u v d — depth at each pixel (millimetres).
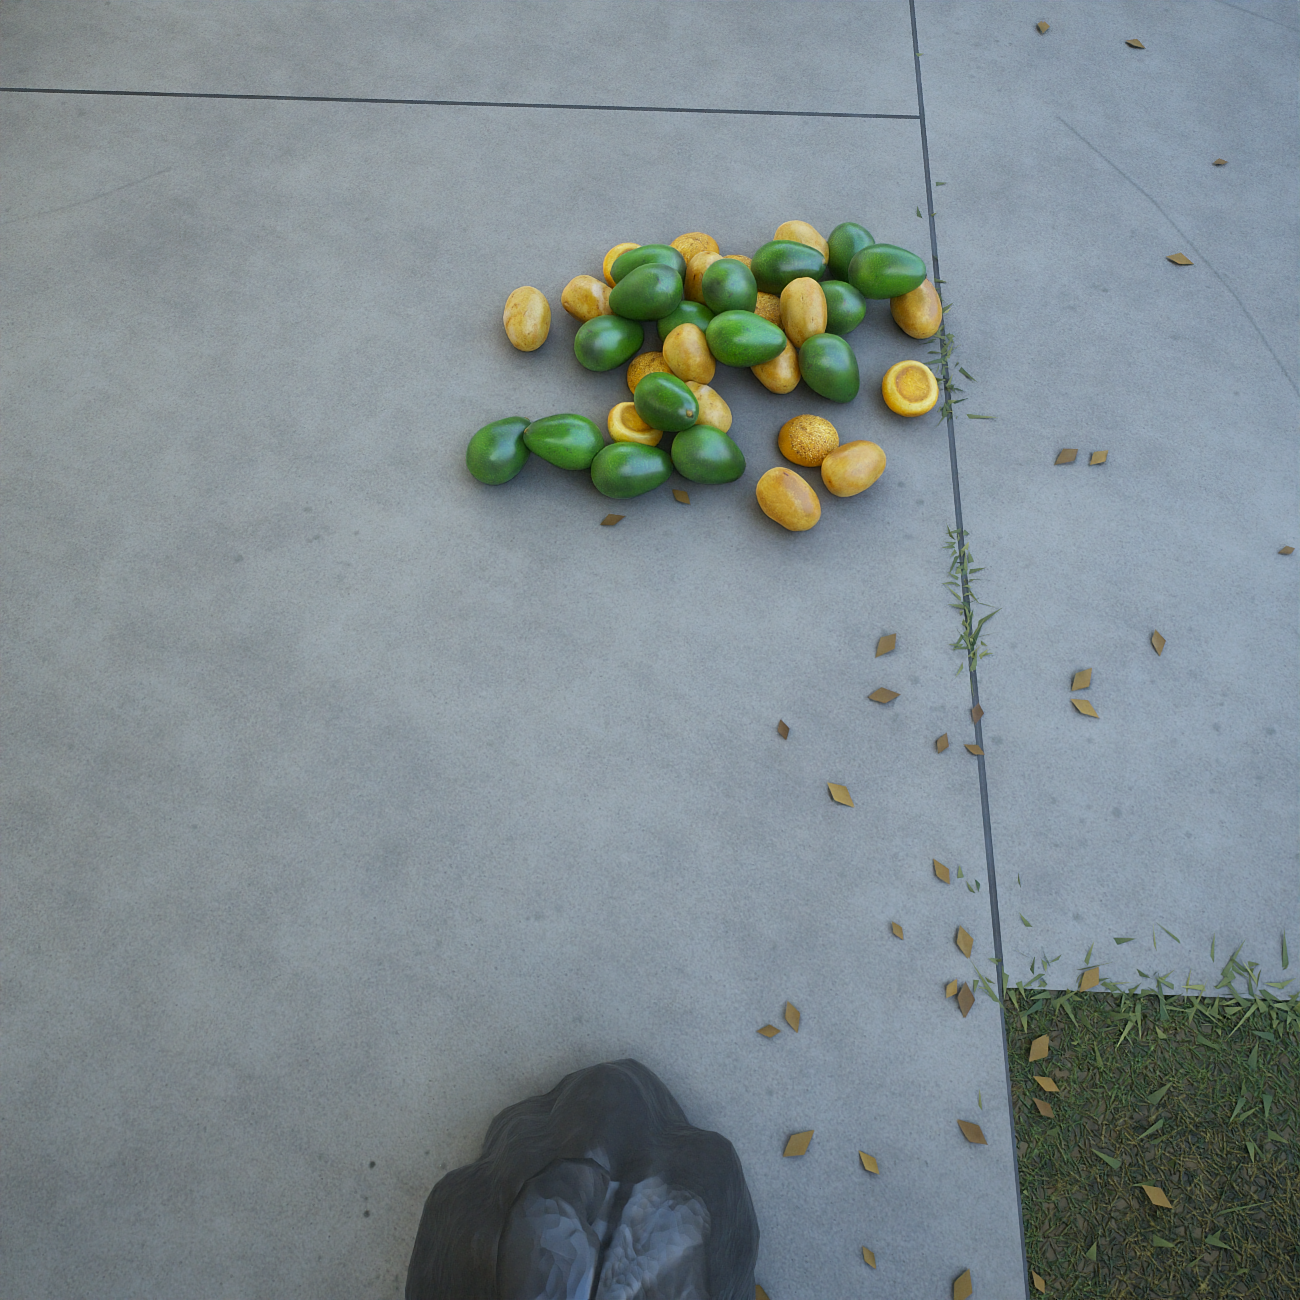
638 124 1380
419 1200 857
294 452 1163
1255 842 981
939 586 1094
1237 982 928
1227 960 936
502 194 1327
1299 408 1189
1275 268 1277
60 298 1256
